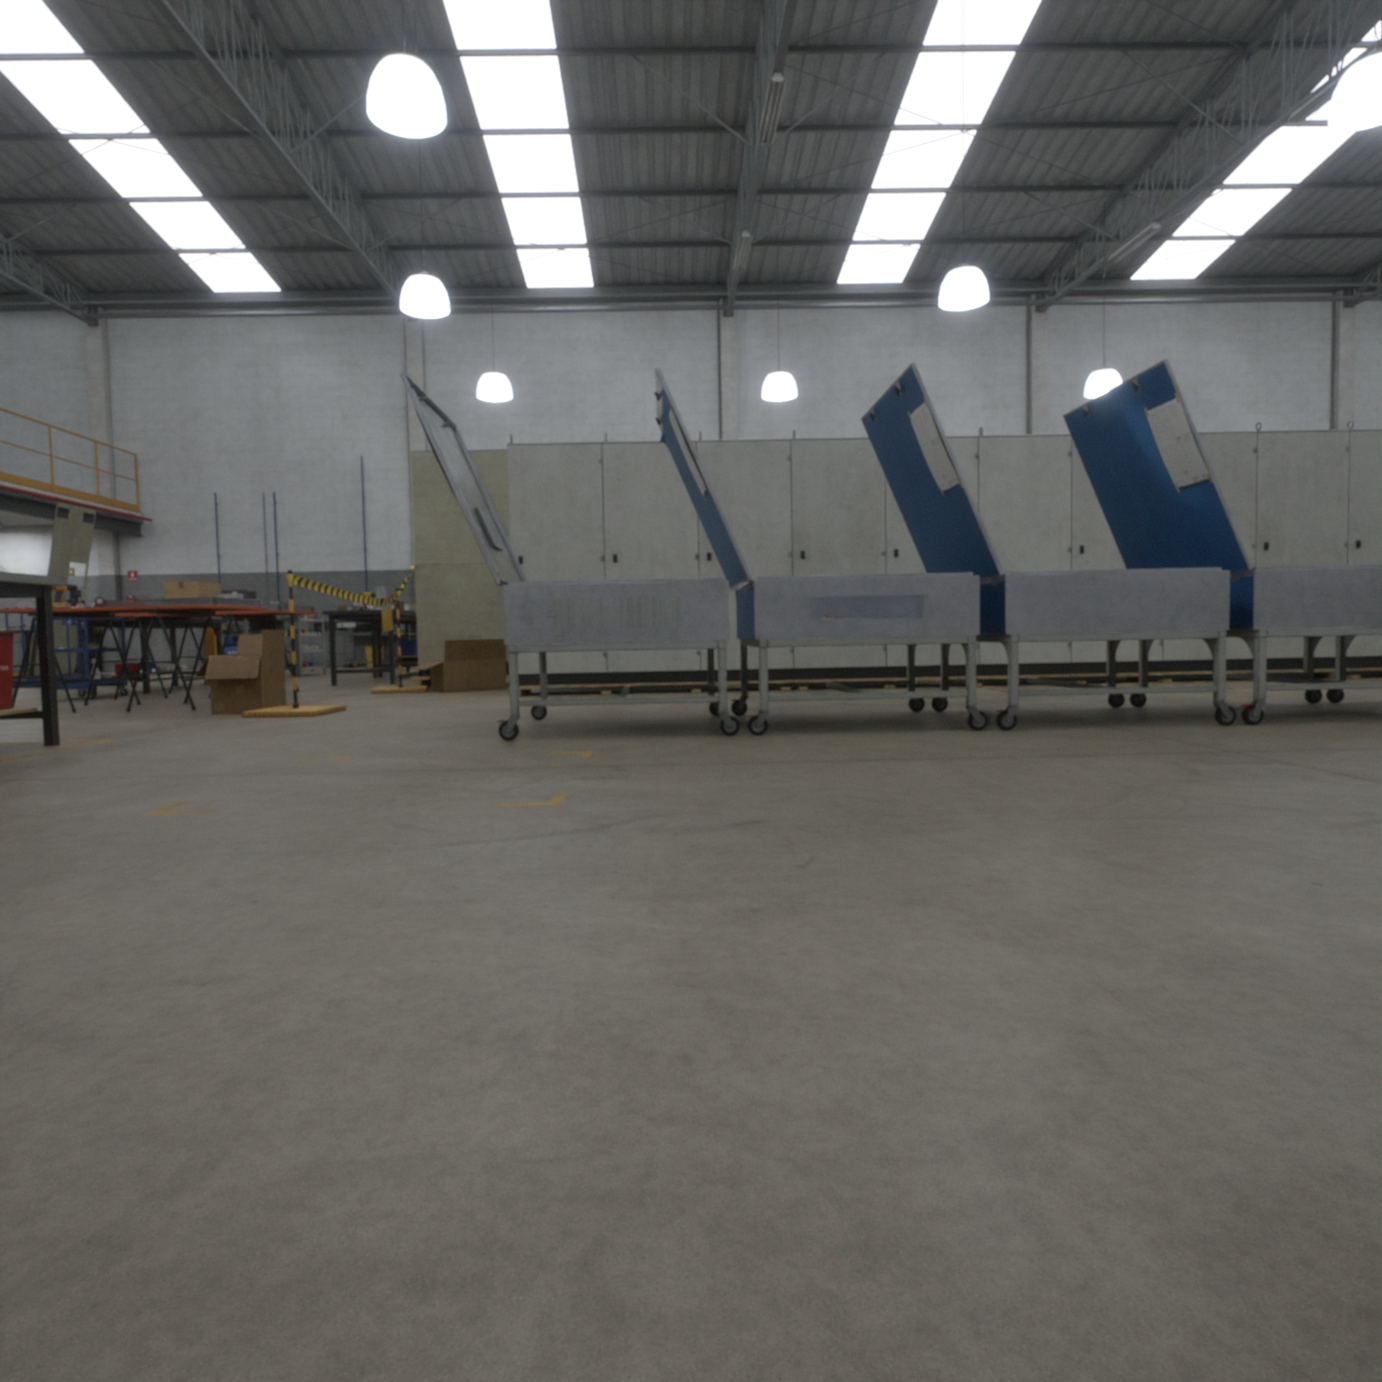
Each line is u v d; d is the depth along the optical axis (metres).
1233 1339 0.625
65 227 14.674
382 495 17.201
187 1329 0.654
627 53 11.187
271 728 5.223
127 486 17.105
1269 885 1.702
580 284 16.795
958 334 17.239
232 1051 1.098
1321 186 14.195
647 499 7.541
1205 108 12.586
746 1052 1.068
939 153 13.346
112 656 17.120
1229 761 3.238
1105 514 5.366
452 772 3.356
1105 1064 1.021
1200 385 17.374
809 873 1.853
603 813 2.523
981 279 10.552
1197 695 6.251
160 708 7.056
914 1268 0.701
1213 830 2.164
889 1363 0.611
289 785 3.129
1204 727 4.315
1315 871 1.791
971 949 1.395
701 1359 0.617
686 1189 0.807
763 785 2.931
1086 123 12.748
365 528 17.228
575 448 7.508
